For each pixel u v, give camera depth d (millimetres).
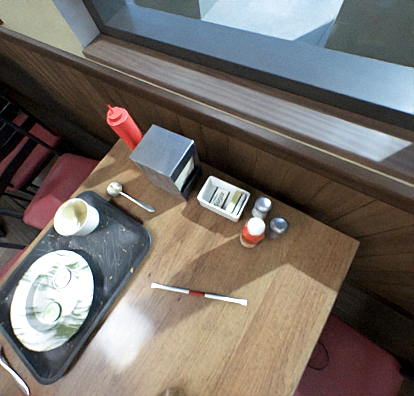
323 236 443
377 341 929
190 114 490
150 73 456
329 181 423
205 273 456
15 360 457
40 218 894
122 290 473
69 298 475
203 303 436
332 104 349
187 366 401
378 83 321
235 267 451
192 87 419
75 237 539
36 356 444
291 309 406
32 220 901
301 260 434
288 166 457
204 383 387
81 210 547
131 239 511
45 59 766
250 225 310
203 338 413
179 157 399
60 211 502
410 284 620
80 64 592
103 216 548
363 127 325
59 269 505
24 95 1929
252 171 579
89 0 469
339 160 354
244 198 456
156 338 427
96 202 561
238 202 458
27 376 442
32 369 427
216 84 411
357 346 567
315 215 589
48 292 489
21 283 496
